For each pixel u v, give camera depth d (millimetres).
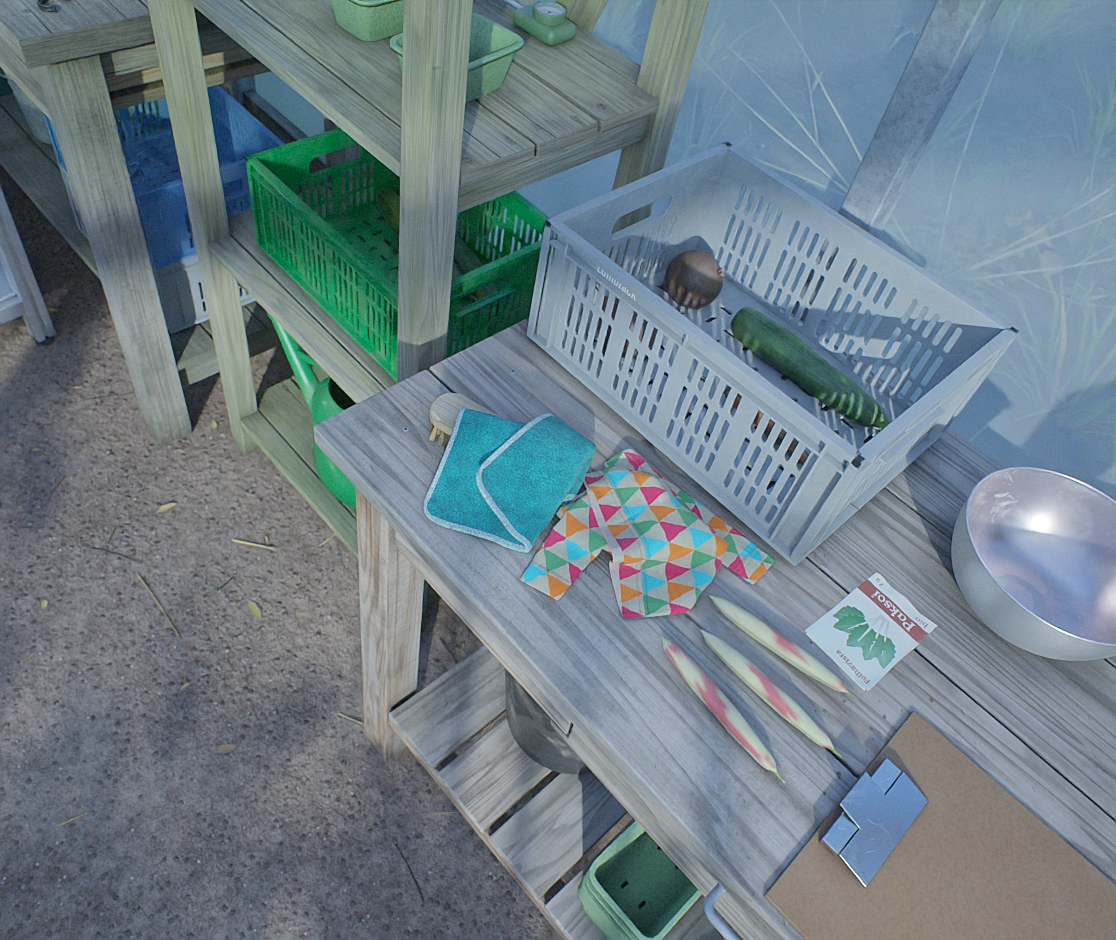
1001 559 926
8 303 1836
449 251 983
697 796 718
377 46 1059
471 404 904
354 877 1371
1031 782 770
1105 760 795
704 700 764
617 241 1008
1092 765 790
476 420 870
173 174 1819
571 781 1299
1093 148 3272
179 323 1766
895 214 2678
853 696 790
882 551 911
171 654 1554
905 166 1055
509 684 1205
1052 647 792
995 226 2601
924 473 992
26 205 2249
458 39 797
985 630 867
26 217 2221
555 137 989
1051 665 852
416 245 957
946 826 730
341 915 1335
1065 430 2301
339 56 1030
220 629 1598
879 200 1087
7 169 2027
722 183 1078
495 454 854
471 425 868
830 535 914
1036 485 910
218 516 1748
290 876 1359
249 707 1515
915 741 775
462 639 1657
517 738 1304
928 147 3151
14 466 1750
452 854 1413
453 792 1264
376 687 1306
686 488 925
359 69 1018
